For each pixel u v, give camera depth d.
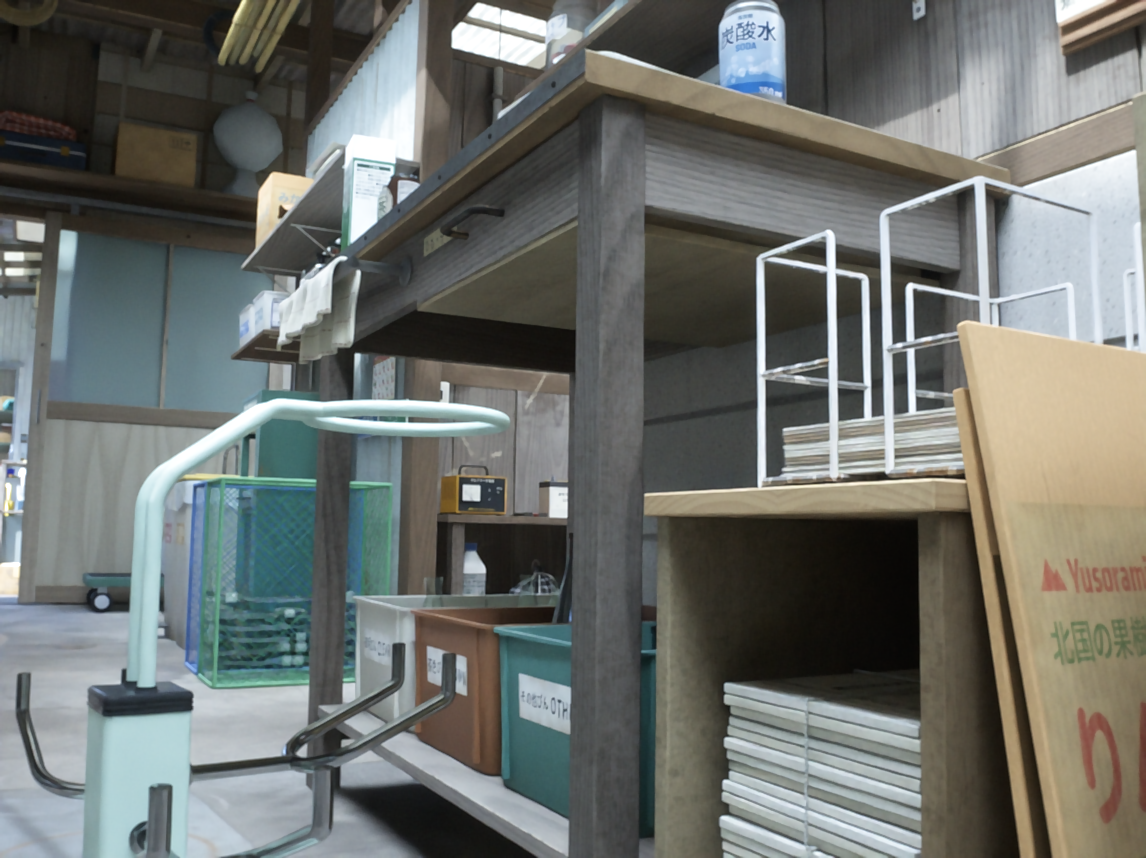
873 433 0.748
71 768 1.655
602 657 0.830
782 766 0.719
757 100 0.949
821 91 1.422
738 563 0.830
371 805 1.490
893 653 0.905
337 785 1.577
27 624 4.023
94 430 5.204
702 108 0.916
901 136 1.284
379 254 1.411
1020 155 1.118
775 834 0.719
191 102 5.652
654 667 0.916
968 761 0.558
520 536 3.475
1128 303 0.864
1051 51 1.090
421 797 1.543
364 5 4.947
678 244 0.975
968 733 0.560
